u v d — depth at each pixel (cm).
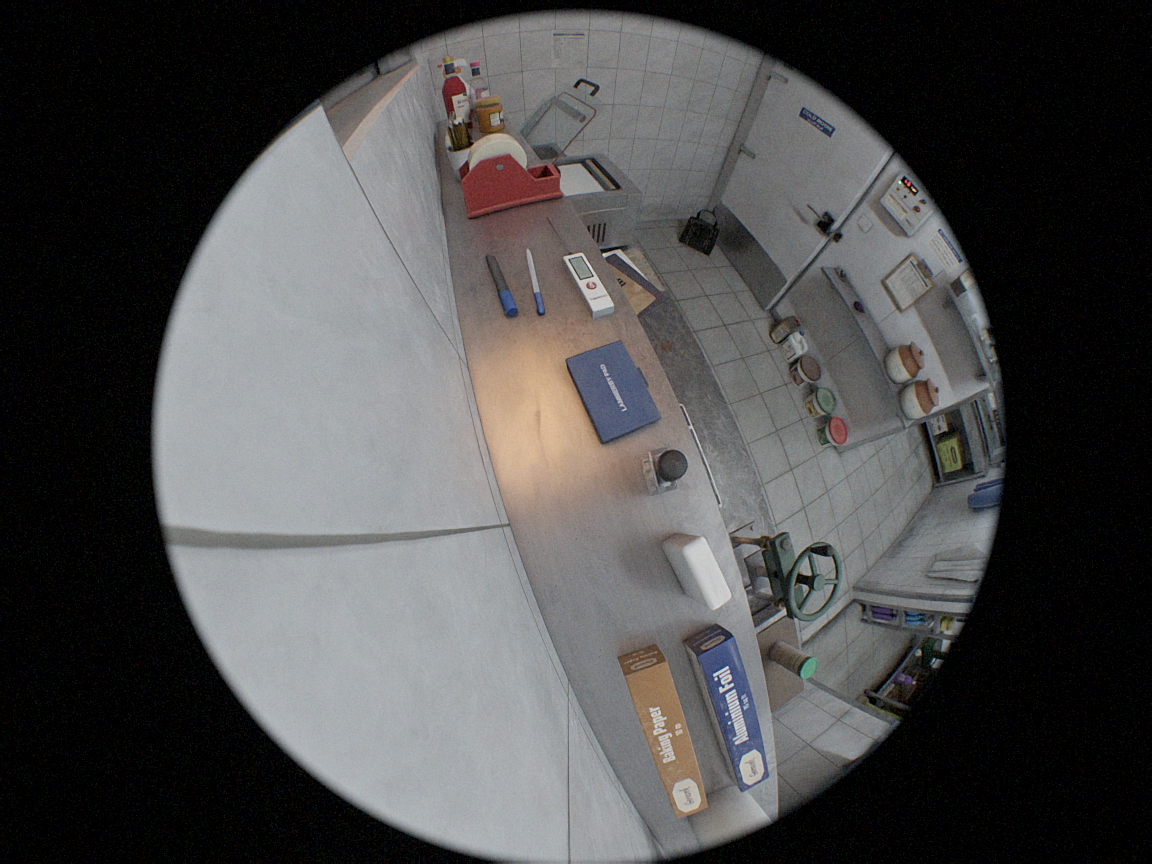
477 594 15.9
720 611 30.8
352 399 9.6
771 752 23.9
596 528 33.1
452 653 10.1
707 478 34.8
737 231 202.4
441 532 14.5
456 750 6.3
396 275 16.9
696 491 34.4
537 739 12.6
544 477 34.3
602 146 153.6
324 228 7.8
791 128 92.9
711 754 24.8
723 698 23.6
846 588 162.5
